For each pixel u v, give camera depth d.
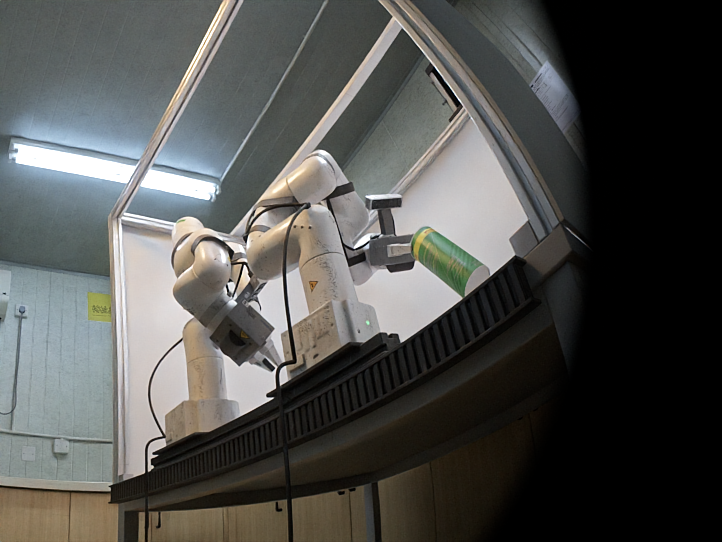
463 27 0.593
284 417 0.530
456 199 1.095
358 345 0.482
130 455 1.131
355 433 0.442
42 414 2.939
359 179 2.472
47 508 2.011
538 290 0.244
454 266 0.570
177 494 0.798
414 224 1.274
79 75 2.320
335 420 0.439
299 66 2.149
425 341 0.346
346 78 2.156
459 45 0.397
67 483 2.078
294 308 1.536
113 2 1.999
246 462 0.590
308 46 2.051
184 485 0.756
